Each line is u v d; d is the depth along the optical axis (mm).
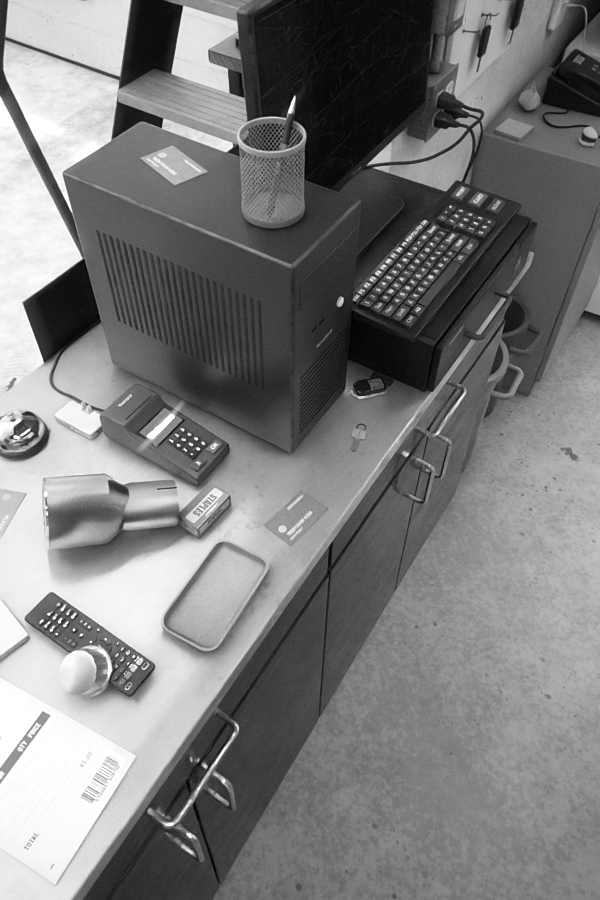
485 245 1316
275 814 1669
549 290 2191
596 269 2403
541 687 1856
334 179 1231
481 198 1396
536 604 2000
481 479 2270
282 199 902
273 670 1168
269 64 974
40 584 1014
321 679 1559
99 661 899
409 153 1640
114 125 2032
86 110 3748
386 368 1262
